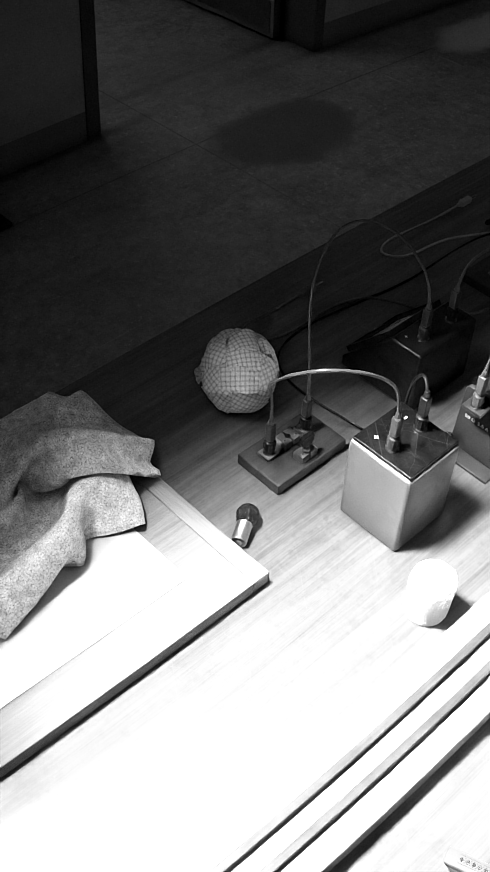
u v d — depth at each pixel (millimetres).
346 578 967
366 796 789
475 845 781
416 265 1317
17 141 2898
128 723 855
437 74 3478
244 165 2993
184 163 2993
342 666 899
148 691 877
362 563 980
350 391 1147
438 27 3779
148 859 770
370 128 3177
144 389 1141
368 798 788
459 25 3802
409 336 1089
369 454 944
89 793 808
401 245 1347
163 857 771
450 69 3513
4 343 2410
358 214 2826
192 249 2688
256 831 761
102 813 796
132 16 3765
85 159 3002
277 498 1035
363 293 1272
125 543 969
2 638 884
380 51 3594
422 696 848
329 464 1069
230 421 1109
